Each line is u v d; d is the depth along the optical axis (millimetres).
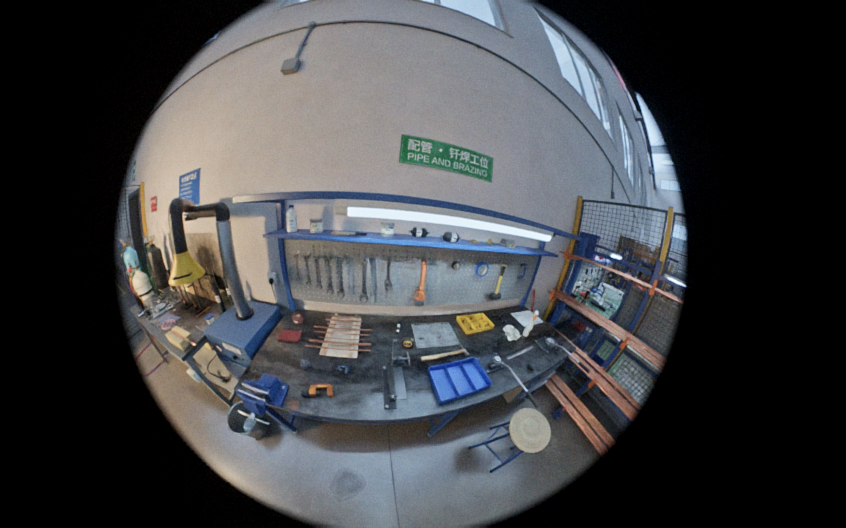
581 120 804
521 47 506
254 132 631
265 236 640
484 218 577
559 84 649
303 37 386
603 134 863
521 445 309
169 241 619
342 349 738
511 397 742
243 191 746
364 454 554
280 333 753
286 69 467
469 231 1050
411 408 484
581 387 653
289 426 537
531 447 273
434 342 900
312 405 420
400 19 424
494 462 415
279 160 742
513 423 454
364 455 547
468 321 1105
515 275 1171
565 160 961
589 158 976
